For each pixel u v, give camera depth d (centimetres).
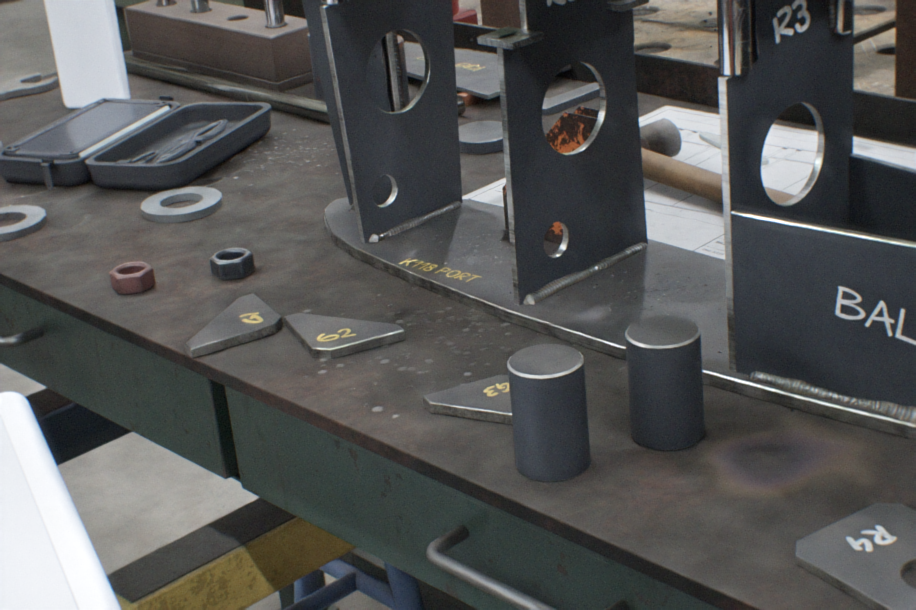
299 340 122.2
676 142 148.9
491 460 103.7
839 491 96.6
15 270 140.9
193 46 190.9
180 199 152.8
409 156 137.3
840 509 94.8
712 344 113.3
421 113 137.1
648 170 143.5
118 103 173.4
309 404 113.0
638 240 129.6
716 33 206.3
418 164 138.2
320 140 165.6
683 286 122.4
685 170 140.4
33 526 107.0
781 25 103.9
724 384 109.1
